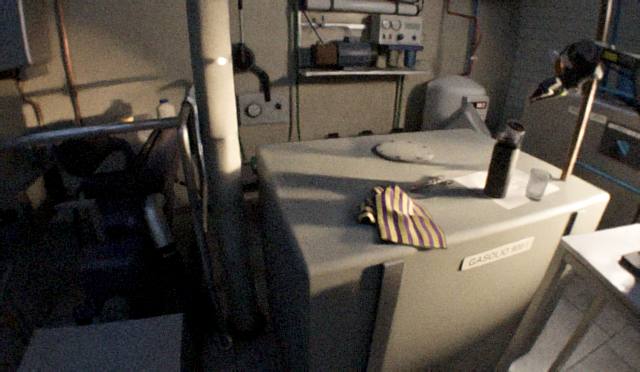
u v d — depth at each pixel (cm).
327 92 233.9
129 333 98.2
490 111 288.0
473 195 85.8
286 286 81.3
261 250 192.2
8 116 171.3
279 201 82.8
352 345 73.7
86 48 173.1
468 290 79.0
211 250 191.1
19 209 197.7
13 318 84.1
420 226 71.6
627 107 144.4
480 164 107.0
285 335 100.7
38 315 133.0
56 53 167.8
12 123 174.0
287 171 99.9
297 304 67.5
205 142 98.0
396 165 105.1
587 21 193.9
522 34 254.9
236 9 191.6
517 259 80.8
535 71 251.2
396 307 72.1
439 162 108.1
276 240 89.6
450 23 237.7
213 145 97.5
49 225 207.5
